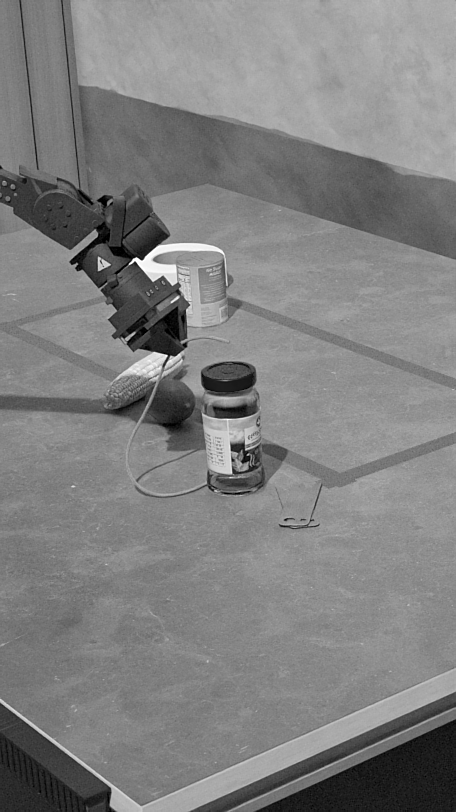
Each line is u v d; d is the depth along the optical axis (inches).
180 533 93.56
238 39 147.36
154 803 72.41
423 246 136.10
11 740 77.21
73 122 169.10
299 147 144.74
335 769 78.02
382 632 83.11
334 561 89.67
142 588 88.45
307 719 76.94
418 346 115.16
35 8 163.80
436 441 101.78
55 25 165.33
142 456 102.60
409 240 137.18
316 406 107.47
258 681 79.97
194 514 95.45
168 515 95.55
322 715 77.15
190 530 93.79
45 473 101.38
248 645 82.84
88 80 166.57
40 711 78.91
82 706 79.05
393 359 113.41
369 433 103.42
